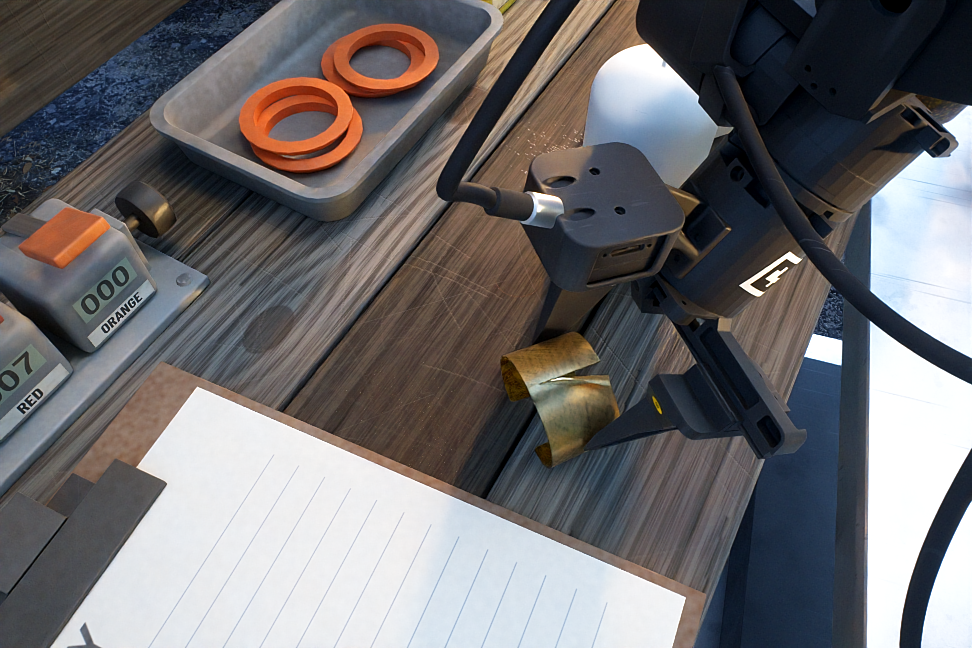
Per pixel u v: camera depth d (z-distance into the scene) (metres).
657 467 0.389
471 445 0.396
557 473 0.387
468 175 0.512
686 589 0.350
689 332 0.322
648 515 0.375
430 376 0.420
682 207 0.282
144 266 0.422
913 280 0.557
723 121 0.299
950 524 0.217
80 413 0.402
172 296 0.440
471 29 0.568
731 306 0.307
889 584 0.430
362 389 0.415
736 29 0.257
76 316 0.391
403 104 0.545
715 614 0.981
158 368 0.417
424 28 0.589
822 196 0.268
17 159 1.670
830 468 0.992
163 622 0.339
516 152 0.523
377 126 0.531
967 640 0.413
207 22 1.965
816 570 0.915
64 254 0.352
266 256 0.468
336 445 0.391
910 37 0.203
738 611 0.908
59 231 0.364
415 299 0.450
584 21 0.611
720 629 0.971
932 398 0.500
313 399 0.411
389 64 0.571
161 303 0.437
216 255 0.468
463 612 0.343
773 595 0.898
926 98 0.369
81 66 0.555
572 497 0.380
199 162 0.499
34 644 0.330
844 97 0.229
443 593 0.347
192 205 0.492
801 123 0.262
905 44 0.205
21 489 0.380
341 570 0.353
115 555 0.355
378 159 0.462
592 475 0.387
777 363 0.426
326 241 0.475
